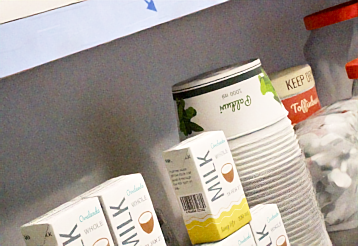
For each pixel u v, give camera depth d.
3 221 1.265
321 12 1.796
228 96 1.276
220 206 1.129
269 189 1.282
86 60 1.453
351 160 1.444
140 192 1.024
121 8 1.017
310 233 1.307
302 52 1.970
